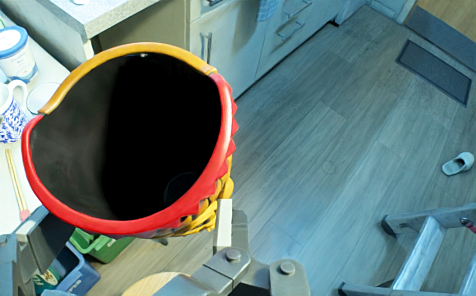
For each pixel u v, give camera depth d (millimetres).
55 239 133
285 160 1520
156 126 218
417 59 2105
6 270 86
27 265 113
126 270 1170
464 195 1557
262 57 1434
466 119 1872
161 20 917
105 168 191
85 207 135
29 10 686
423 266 1023
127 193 218
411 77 1994
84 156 167
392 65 2026
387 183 1529
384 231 1393
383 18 2333
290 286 94
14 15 805
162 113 204
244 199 1390
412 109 1833
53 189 122
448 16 2040
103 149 188
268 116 1644
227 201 143
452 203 1520
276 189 1435
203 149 242
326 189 1468
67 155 150
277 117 1649
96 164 180
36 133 127
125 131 202
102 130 181
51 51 775
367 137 1664
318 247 1318
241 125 1592
